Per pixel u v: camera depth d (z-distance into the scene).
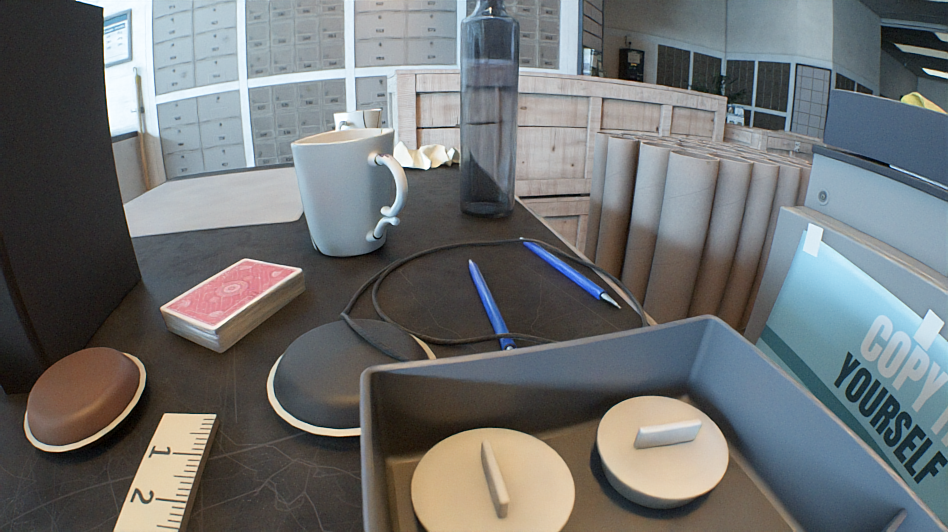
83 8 0.172
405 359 0.176
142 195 0.596
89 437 0.122
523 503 0.117
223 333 0.210
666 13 4.395
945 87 3.891
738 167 0.527
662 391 0.170
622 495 0.129
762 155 0.678
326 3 1.929
